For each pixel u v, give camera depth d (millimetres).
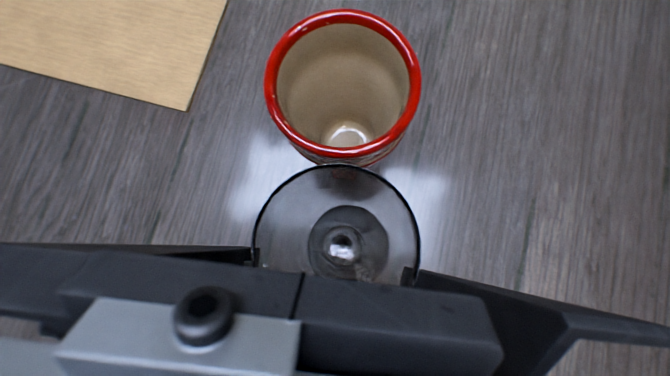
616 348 242
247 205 270
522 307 58
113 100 290
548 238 257
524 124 273
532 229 258
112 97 290
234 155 277
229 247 111
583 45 282
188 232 268
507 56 283
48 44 297
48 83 295
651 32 282
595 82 277
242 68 290
